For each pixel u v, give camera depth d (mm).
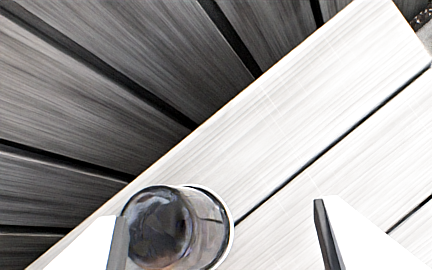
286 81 538
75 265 104
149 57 598
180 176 539
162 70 638
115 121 668
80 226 541
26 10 456
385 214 528
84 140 656
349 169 532
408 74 532
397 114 531
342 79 535
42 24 481
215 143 538
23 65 480
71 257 107
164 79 658
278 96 537
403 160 530
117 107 645
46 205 725
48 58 494
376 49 535
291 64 538
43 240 806
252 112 538
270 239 532
